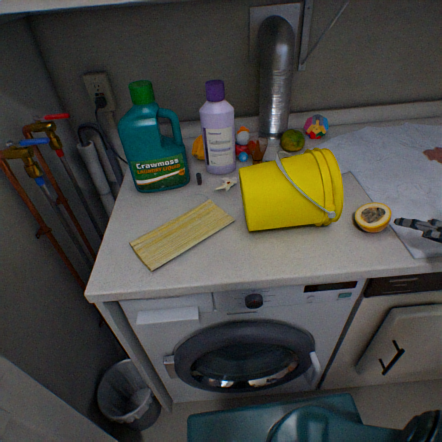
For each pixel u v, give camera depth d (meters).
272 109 0.939
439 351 0.925
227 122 0.794
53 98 0.954
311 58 0.960
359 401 1.199
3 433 0.464
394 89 1.044
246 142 0.929
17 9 0.469
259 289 0.685
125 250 0.686
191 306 0.716
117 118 1.054
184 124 1.064
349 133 1.041
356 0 0.861
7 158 0.652
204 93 1.014
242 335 0.763
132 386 1.231
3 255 0.678
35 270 0.788
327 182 0.589
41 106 0.883
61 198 0.905
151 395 1.051
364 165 0.881
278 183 0.600
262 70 0.887
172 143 0.801
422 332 0.824
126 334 0.770
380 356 0.922
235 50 0.931
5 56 0.743
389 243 0.650
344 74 1.000
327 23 0.896
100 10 0.840
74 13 0.841
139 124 0.717
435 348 0.907
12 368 0.477
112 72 0.952
